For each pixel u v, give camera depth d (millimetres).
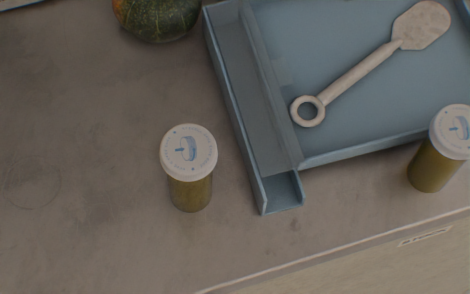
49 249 545
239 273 543
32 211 556
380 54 586
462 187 577
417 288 989
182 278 540
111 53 612
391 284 879
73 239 548
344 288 794
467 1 646
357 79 580
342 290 801
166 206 561
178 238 552
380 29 608
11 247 544
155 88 601
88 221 554
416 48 599
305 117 573
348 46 600
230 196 567
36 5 627
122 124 587
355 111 577
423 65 596
